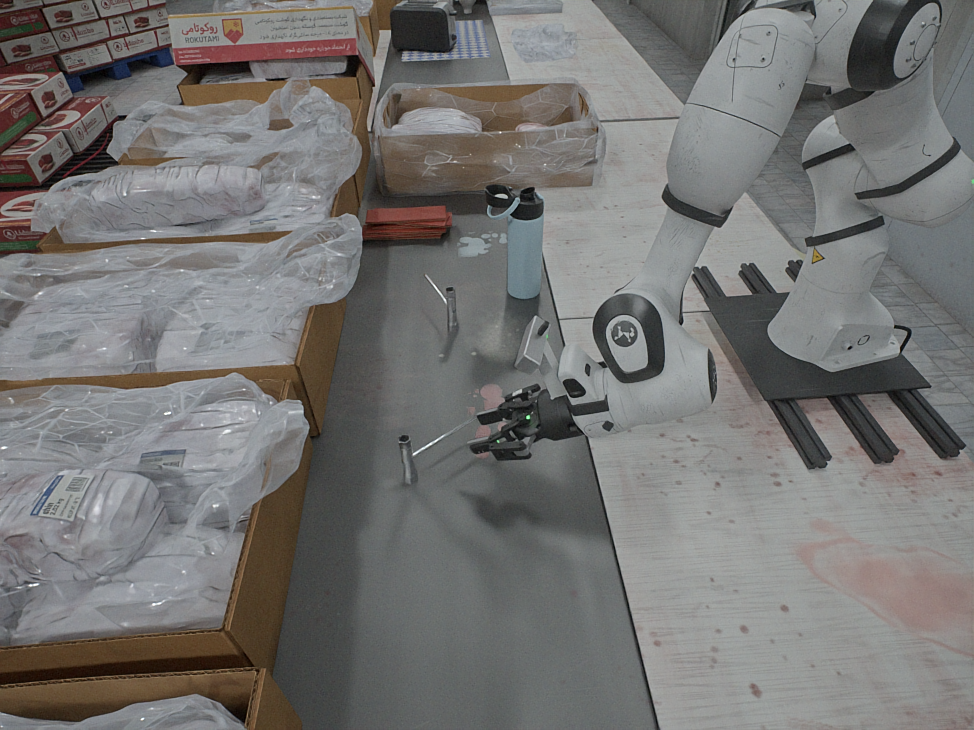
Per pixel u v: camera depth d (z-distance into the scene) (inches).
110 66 205.19
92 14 194.06
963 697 27.36
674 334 28.37
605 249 56.62
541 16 125.03
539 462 37.97
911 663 28.51
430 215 58.45
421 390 43.05
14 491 26.47
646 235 58.35
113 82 207.25
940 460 37.36
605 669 28.62
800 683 27.96
